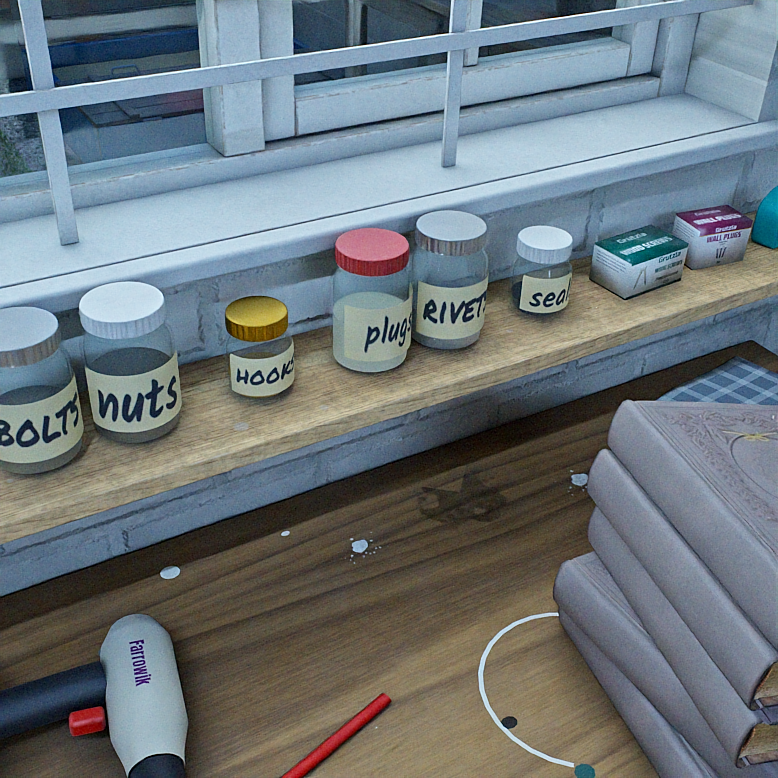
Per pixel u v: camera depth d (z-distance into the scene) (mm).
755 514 765
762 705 726
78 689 851
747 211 1294
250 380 898
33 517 793
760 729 733
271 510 1111
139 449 861
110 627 969
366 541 1074
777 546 734
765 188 1289
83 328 902
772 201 1184
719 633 745
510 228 1102
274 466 1102
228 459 864
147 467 841
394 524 1097
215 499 1083
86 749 859
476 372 971
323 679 924
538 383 1257
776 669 716
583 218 1151
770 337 1466
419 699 909
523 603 1008
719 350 1418
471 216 974
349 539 1076
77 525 1008
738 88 1229
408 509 1118
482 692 917
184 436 877
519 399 1254
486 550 1068
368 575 1034
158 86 874
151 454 856
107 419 845
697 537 781
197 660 939
